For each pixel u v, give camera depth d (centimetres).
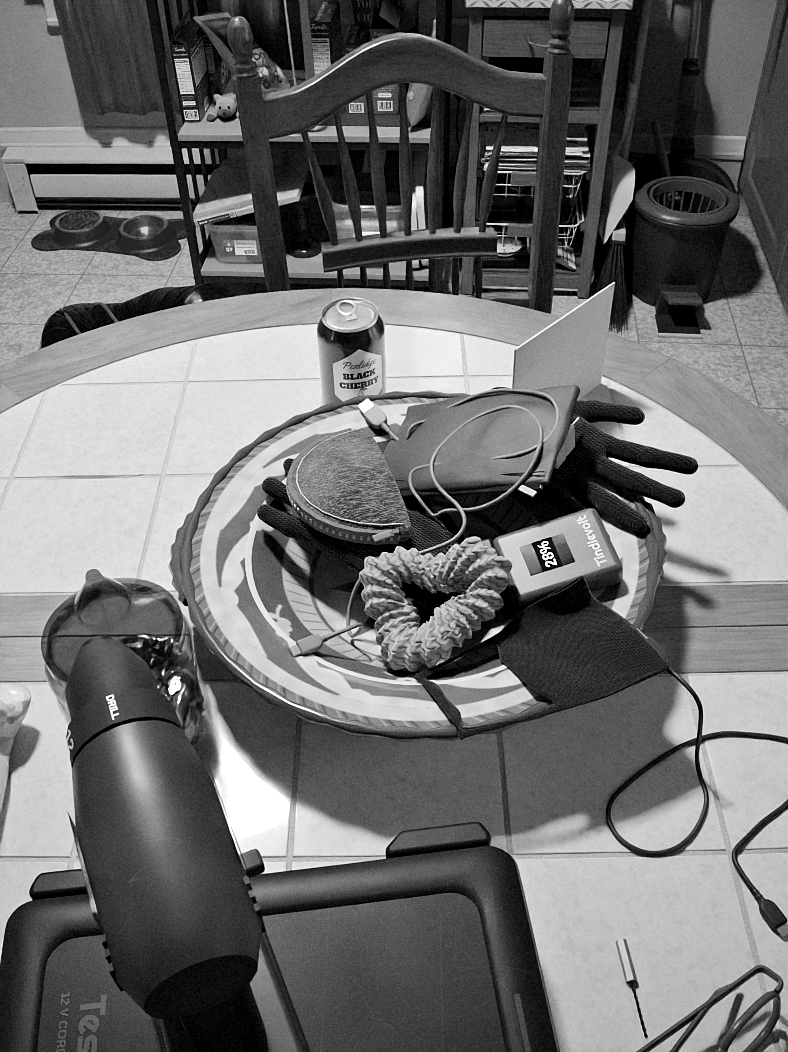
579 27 208.5
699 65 258.0
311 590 82.1
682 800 69.9
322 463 82.3
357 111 231.6
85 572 87.2
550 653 71.1
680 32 252.6
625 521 79.3
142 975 34.9
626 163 241.0
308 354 110.1
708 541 88.1
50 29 265.8
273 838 68.6
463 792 70.9
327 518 78.6
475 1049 50.6
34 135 286.7
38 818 70.1
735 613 82.1
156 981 34.6
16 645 81.4
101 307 192.4
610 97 218.9
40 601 84.9
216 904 35.9
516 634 73.6
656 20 249.2
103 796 39.0
